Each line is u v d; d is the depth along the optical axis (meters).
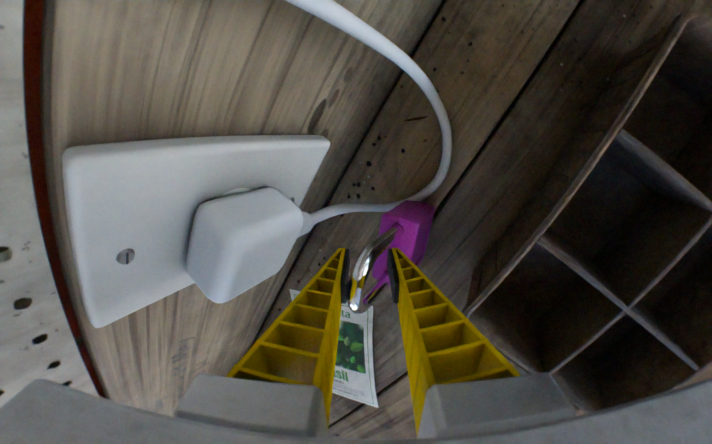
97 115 0.050
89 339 0.088
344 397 0.259
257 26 0.070
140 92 0.056
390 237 0.121
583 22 0.107
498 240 0.155
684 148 0.095
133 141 0.060
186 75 0.063
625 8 0.095
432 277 0.185
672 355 0.091
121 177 0.057
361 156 0.187
